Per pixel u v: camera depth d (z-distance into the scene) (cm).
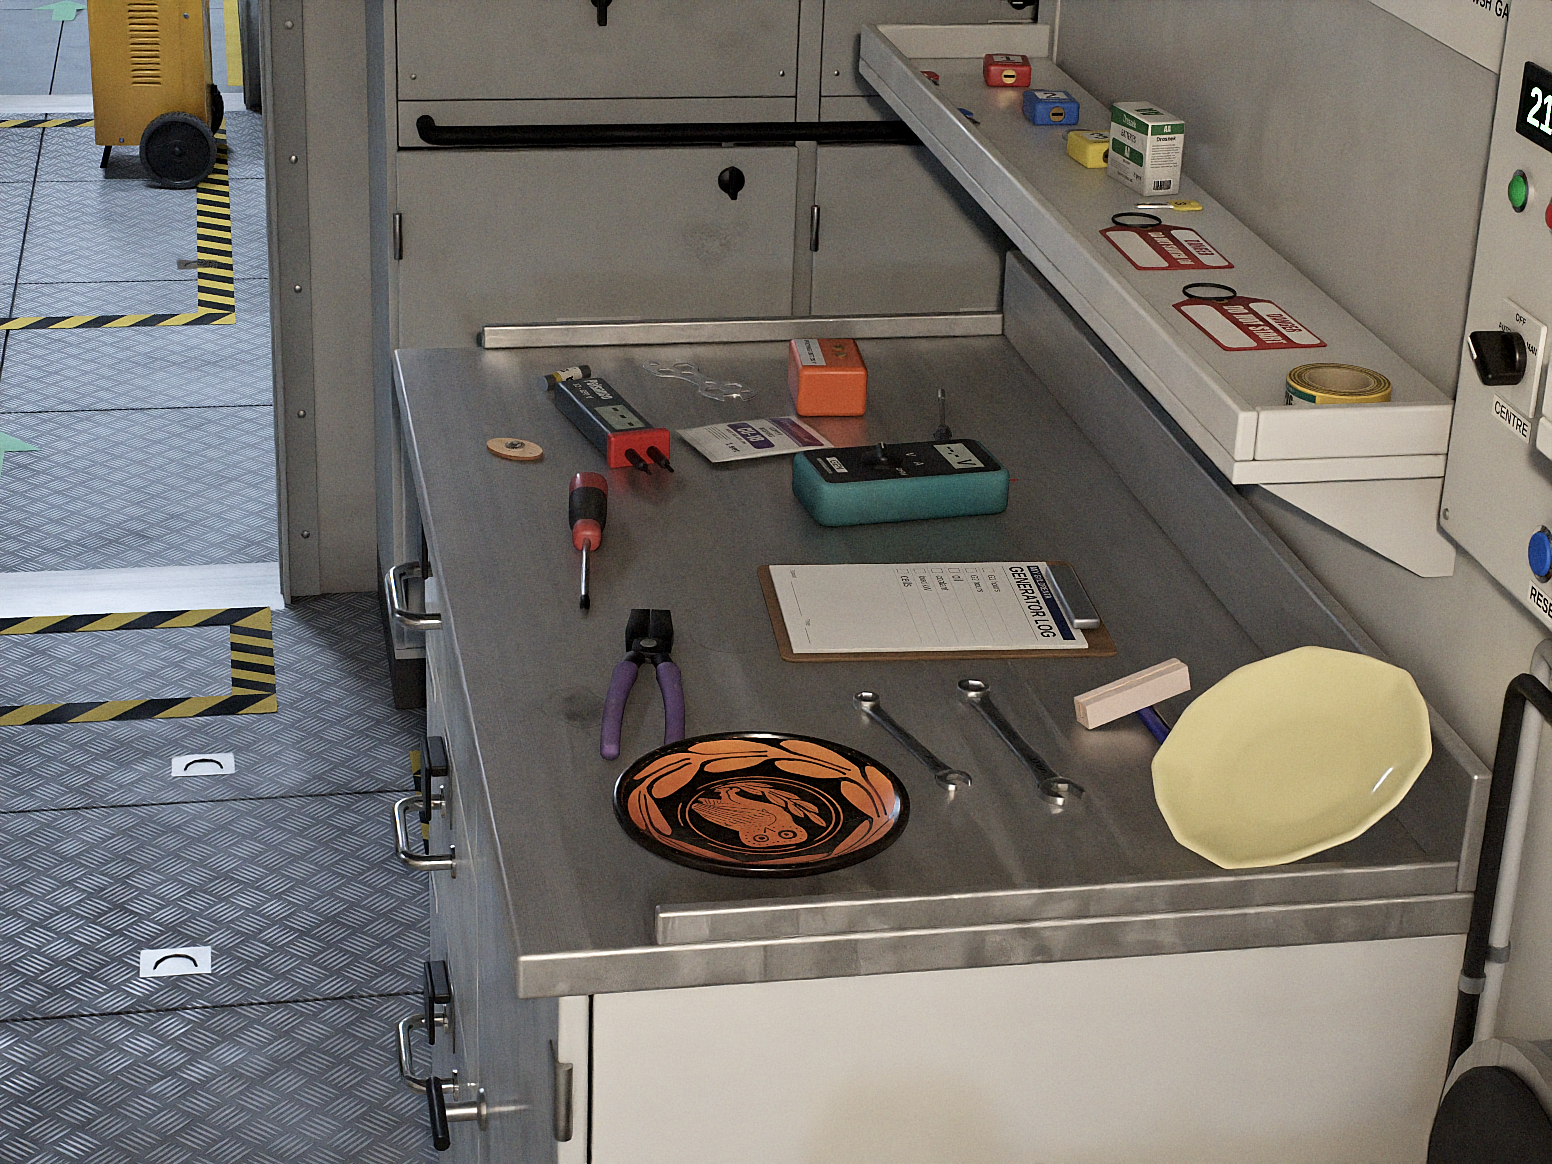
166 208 613.4
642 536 218.6
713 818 173.5
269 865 352.2
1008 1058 170.7
